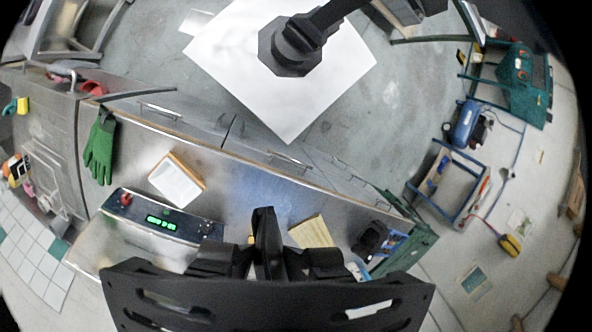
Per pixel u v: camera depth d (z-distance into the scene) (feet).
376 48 3.498
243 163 1.306
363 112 4.392
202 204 1.409
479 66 3.767
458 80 4.280
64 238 0.918
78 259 0.432
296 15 0.870
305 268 0.308
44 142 0.607
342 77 1.653
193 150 1.172
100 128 0.792
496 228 2.771
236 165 1.302
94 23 1.399
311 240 1.892
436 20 2.916
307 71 1.544
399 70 3.887
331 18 0.728
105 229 0.728
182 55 2.863
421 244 3.215
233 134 2.041
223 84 1.484
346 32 1.393
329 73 1.612
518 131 2.143
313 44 1.066
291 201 1.576
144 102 1.185
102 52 2.020
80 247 0.493
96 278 0.460
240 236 1.679
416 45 3.481
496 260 2.291
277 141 2.853
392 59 3.695
